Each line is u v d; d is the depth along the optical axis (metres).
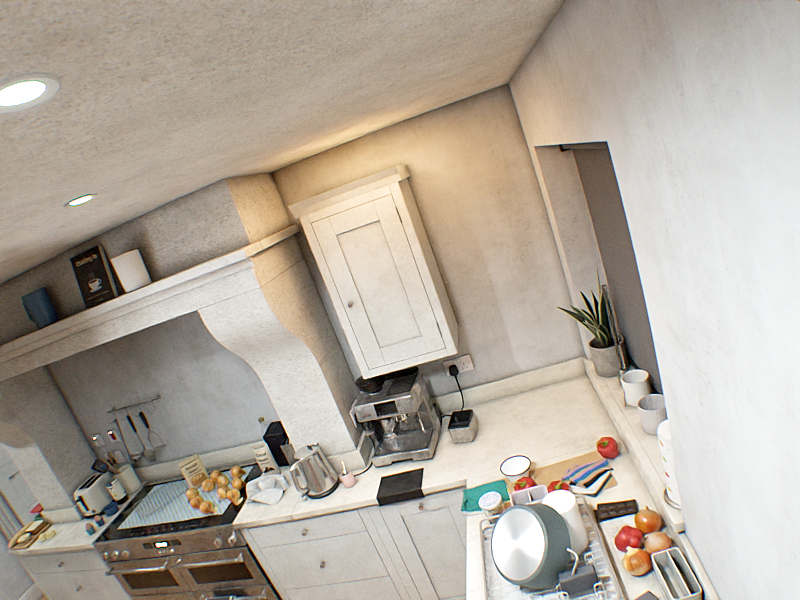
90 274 2.011
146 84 0.576
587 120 1.067
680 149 0.642
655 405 1.650
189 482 2.650
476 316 2.433
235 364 2.672
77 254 2.036
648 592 1.166
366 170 2.285
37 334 2.024
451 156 2.223
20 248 1.384
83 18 0.360
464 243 2.334
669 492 1.281
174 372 2.738
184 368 2.721
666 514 1.282
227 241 1.936
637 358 1.960
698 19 0.473
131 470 2.899
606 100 0.888
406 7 0.661
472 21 0.855
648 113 0.711
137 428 2.898
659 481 1.383
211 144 1.119
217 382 2.721
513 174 2.215
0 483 3.466
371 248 2.041
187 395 2.774
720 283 0.645
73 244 1.905
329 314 2.519
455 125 2.181
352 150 2.265
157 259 1.996
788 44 0.348
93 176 0.930
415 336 2.133
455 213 2.298
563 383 2.436
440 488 2.018
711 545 0.993
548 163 2.018
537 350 2.449
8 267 1.674
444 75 1.351
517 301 2.387
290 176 2.333
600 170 1.646
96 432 2.956
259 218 2.065
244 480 2.611
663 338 1.002
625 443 1.776
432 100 1.824
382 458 2.260
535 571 1.236
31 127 0.534
